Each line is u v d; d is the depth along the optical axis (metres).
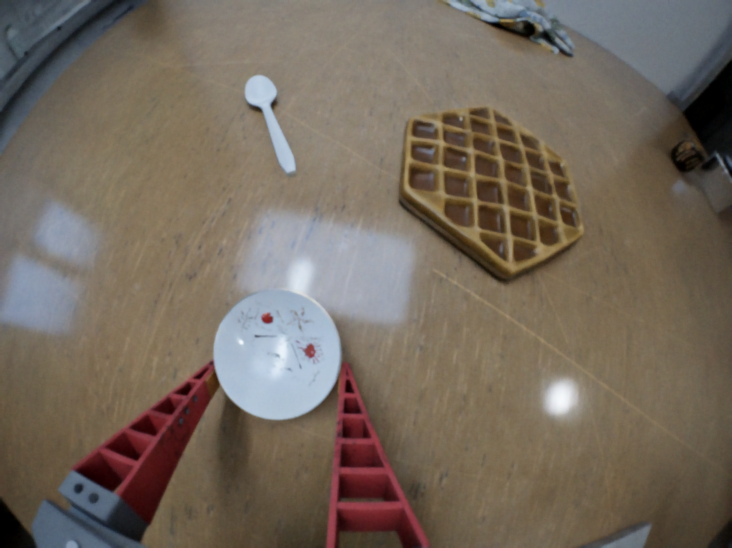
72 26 0.321
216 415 0.157
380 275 0.196
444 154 0.219
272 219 0.204
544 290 0.203
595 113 0.309
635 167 0.279
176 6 0.374
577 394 0.177
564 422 0.170
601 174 0.259
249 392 0.144
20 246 0.175
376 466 0.099
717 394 0.178
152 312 0.174
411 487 0.152
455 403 0.172
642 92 0.412
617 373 0.184
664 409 0.173
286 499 0.144
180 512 0.129
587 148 0.272
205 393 0.129
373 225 0.208
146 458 0.074
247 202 0.207
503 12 0.365
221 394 0.162
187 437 0.106
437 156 0.214
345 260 0.198
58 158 0.217
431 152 0.219
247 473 0.147
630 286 0.213
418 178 0.210
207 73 0.265
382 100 0.257
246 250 0.195
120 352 0.161
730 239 0.289
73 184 0.205
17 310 0.153
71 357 0.153
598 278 0.212
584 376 0.182
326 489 0.148
